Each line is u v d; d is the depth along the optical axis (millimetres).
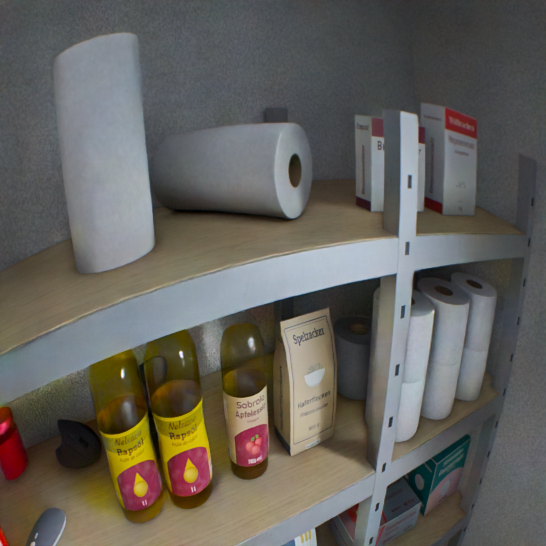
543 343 639
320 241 428
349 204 584
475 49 517
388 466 650
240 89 636
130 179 394
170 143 532
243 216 539
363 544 734
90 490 664
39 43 425
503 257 563
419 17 615
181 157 514
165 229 531
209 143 487
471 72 564
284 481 647
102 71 311
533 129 475
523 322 685
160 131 621
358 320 793
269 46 606
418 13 611
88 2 425
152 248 464
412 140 389
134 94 355
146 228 440
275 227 481
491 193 663
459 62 581
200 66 584
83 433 689
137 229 426
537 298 625
